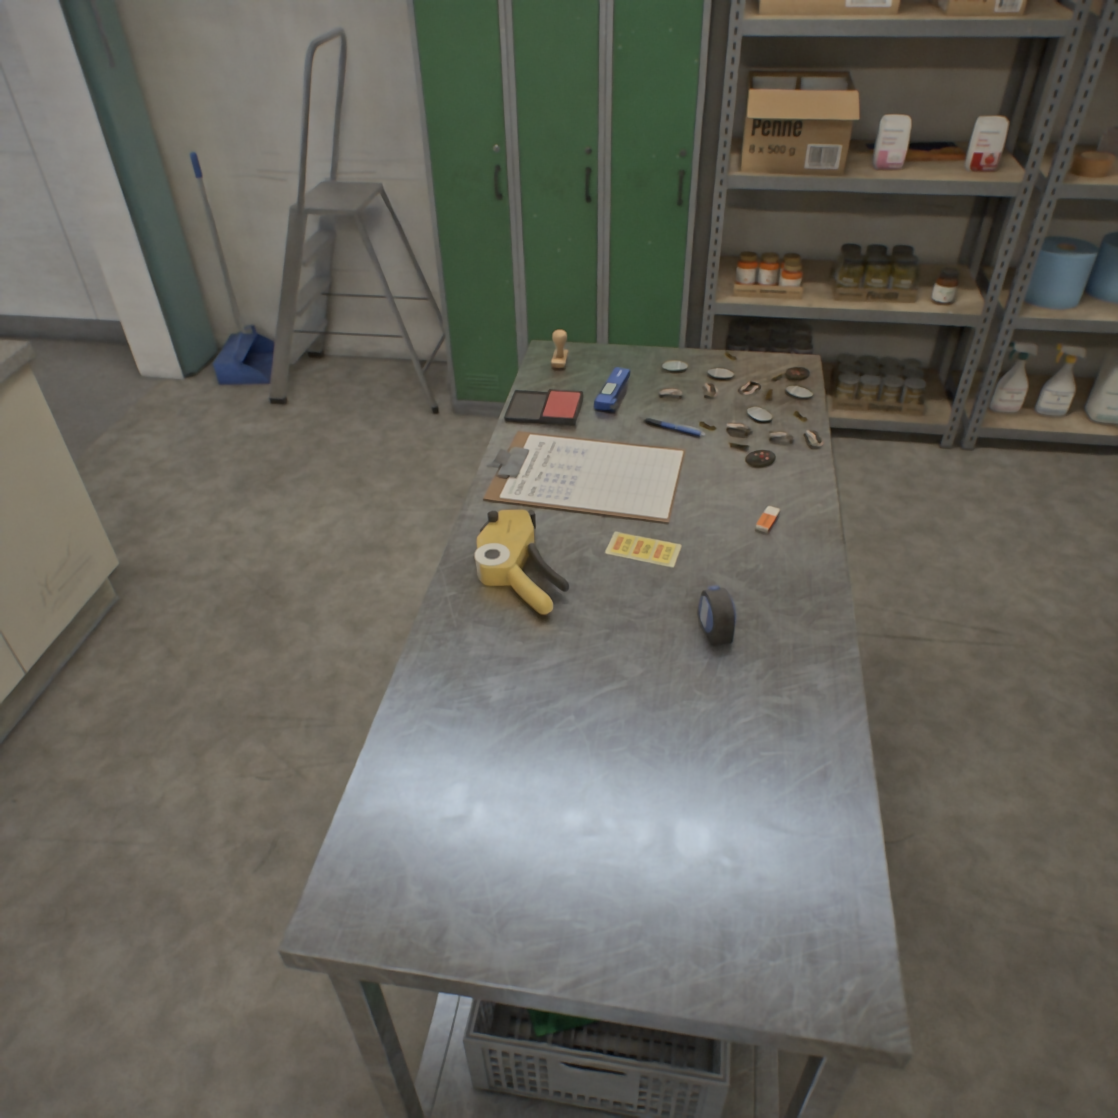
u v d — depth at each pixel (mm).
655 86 2639
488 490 1561
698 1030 883
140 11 3162
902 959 1805
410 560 2826
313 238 3436
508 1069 1470
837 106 2554
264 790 2161
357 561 2829
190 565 2834
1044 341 3375
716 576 1374
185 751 2259
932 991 1754
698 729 1144
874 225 3208
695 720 1155
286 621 2622
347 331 3860
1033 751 2195
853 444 3283
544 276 3081
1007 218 3118
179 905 1934
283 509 3056
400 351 3879
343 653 2514
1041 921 1859
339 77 3113
